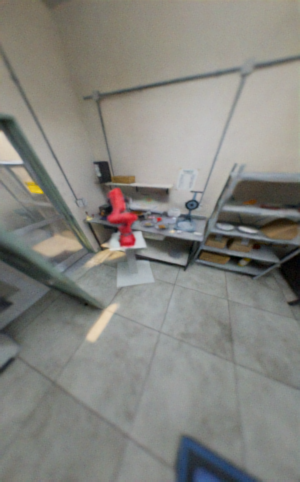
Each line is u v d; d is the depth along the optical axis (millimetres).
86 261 2090
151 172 1538
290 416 824
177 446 741
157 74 969
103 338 1191
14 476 675
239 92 895
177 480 610
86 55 1018
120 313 1382
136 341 1169
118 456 718
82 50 1006
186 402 875
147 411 845
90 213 1877
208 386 935
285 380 958
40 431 786
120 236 1212
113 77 1058
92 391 920
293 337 1186
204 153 1230
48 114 1088
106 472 681
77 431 785
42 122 1068
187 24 786
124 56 958
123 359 1065
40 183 1292
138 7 798
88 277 1807
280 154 1065
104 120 1304
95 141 1489
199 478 544
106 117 1280
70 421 815
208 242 1611
